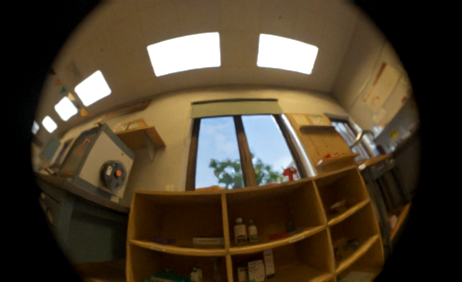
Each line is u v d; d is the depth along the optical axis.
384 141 0.867
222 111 1.393
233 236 0.646
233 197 0.590
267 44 1.356
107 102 1.732
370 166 0.480
